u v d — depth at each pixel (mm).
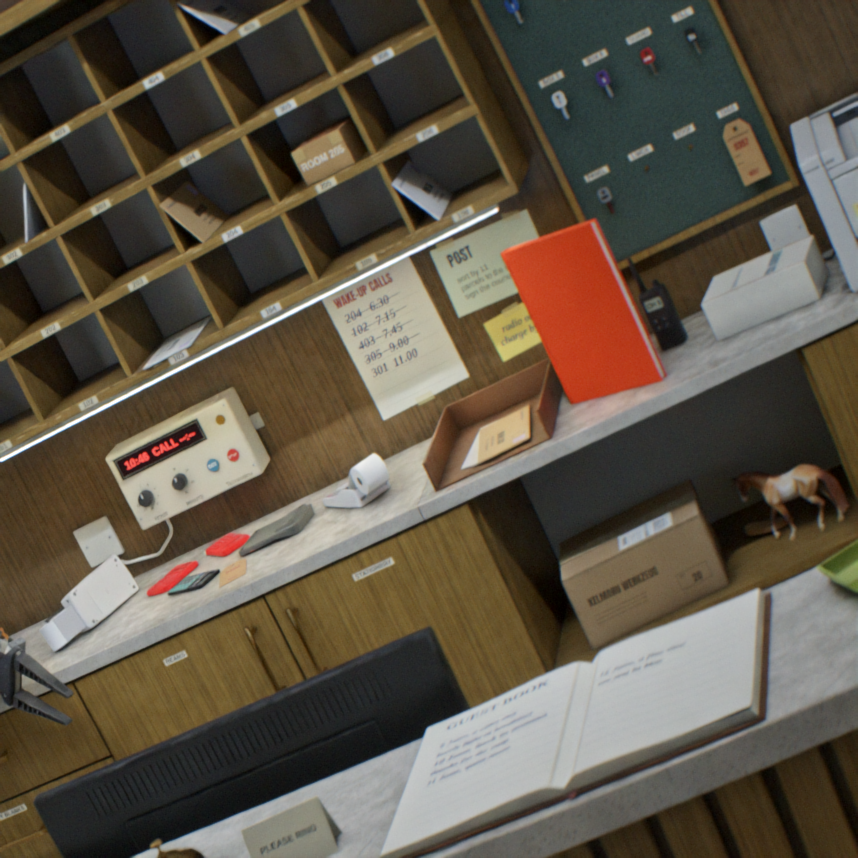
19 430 4349
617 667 2108
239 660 4166
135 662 4236
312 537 4142
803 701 1839
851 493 3915
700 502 4016
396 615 4033
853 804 1906
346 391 4352
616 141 3977
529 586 4057
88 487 4604
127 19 4197
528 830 1955
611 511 4277
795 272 3673
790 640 1971
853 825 1913
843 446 3645
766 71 3845
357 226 4213
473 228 4146
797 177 3901
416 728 2361
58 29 4251
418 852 2021
